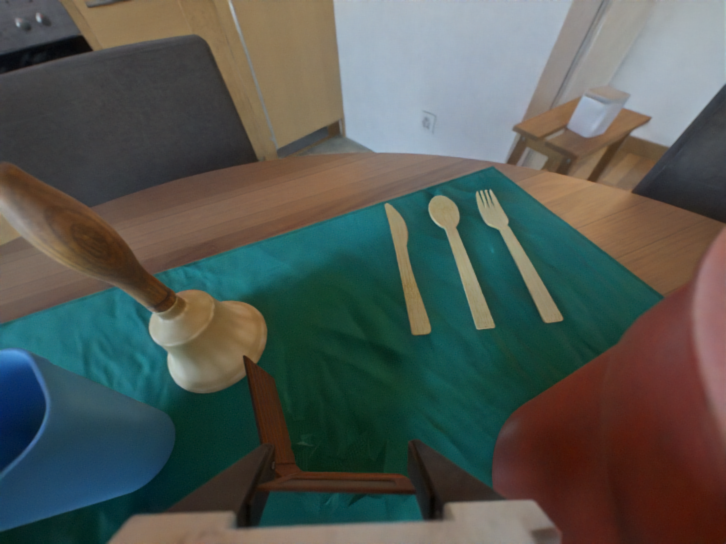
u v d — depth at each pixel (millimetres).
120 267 129
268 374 192
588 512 76
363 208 312
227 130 508
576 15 827
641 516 55
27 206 98
